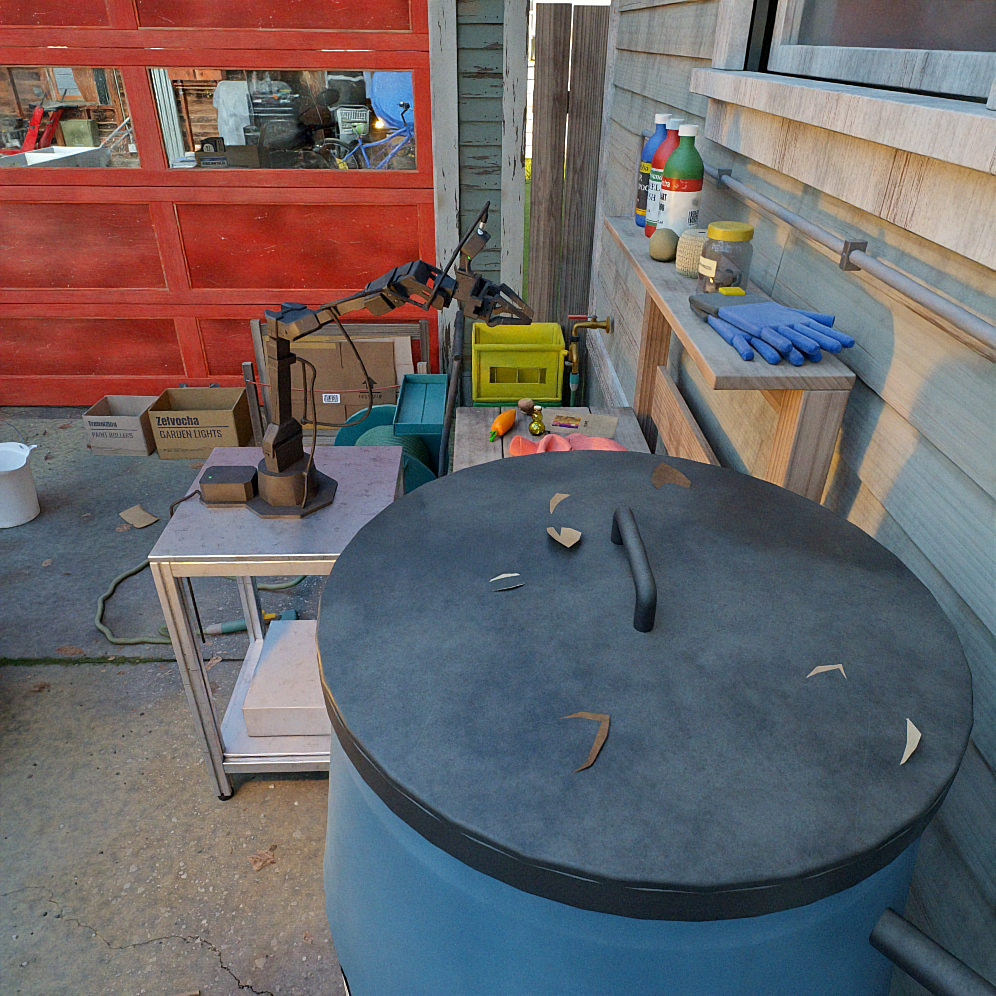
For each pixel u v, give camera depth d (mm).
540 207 3261
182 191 3416
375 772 515
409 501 787
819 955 519
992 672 764
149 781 1991
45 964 1599
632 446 1817
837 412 969
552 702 542
